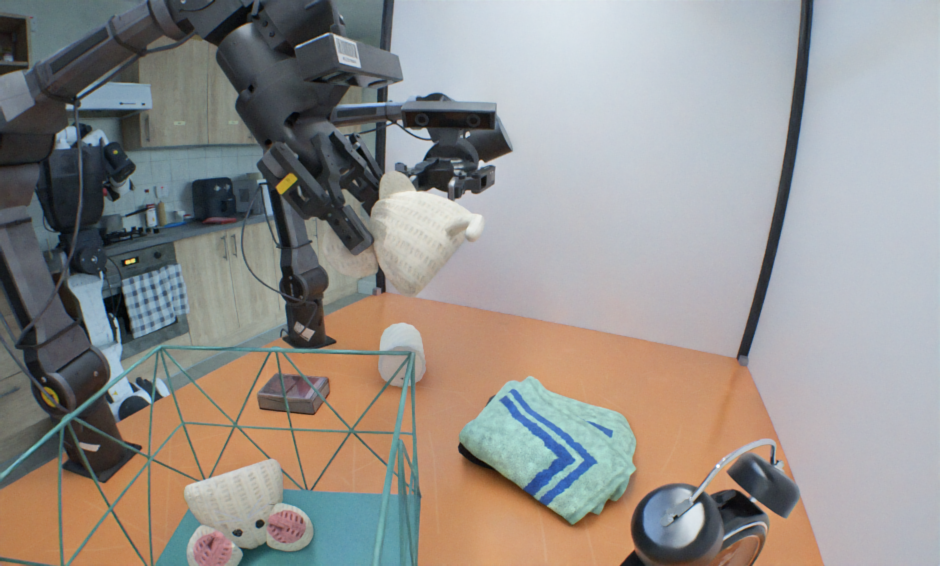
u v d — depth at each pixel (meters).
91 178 1.037
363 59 0.254
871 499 0.305
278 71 0.254
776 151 0.688
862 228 0.410
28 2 1.052
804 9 0.547
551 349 0.835
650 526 0.215
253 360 0.682
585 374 0.745
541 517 0.424
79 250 1.066
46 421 1.400
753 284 0.798
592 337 0.912
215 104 2.175
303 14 0.246
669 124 0.740
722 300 0.833
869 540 0.288
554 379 0.719
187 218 2.310
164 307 1.924
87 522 0.300
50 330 0.302
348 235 0.305
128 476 0.375
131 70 1.626
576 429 0.476
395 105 0.562
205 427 0.490
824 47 0.510
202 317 2.280
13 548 0.238
